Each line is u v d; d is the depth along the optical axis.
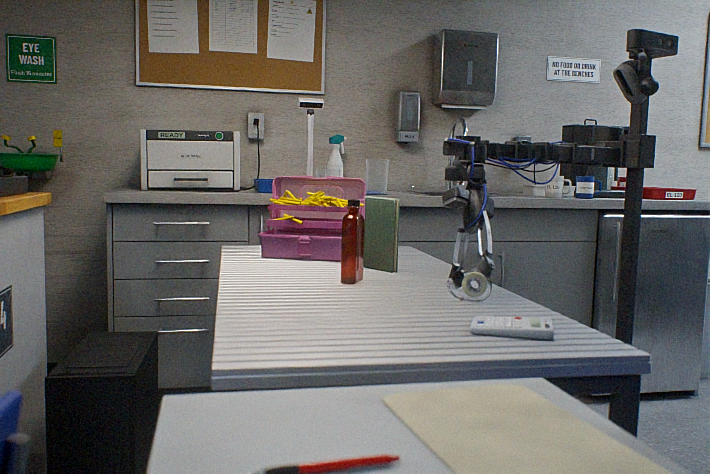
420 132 3.280
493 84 3.197
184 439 0.674
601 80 3.461
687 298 2.989
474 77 3.172
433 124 3.290
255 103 3.094
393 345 1.108
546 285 2.874
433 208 2.726
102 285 3.034
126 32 2.940
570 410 0.784
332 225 2.088
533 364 1.054
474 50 3.158
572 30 3.396
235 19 3.017
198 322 2.569
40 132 2.909
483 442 0.679
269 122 3.117
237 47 3.032
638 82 1.788
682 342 3.009
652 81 1.747
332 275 1.810
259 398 0.798
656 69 3.523
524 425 0.728
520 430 0.713
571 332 1.230
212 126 3.063
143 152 2.563
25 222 1.823
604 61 3.453
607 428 0.732
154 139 2.568
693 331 3.015
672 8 3.504
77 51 2.906
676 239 2.944
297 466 0.597
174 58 2.979
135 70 2.965
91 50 2.918
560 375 1.060
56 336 3.015
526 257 2.840
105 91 2.948
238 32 3.025
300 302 1.439
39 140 2.911
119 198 2.419
